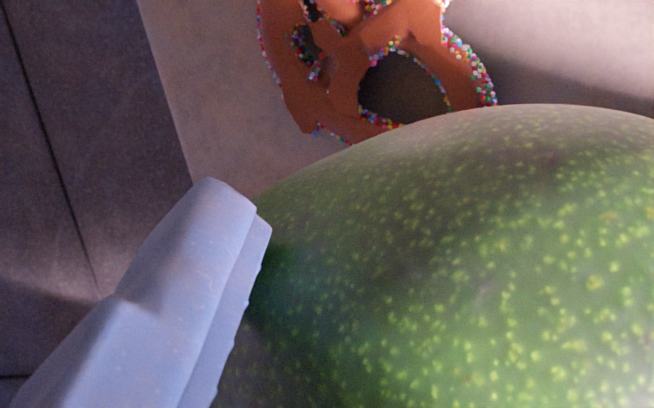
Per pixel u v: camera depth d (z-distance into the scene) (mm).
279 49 286
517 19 266
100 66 1316
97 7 1287
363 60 275
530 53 267
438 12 260
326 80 285
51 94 1373
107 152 1358
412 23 264
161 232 117
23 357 1583
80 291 1472
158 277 103
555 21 261
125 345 90
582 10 257
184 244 110
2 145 1452
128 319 92
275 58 288
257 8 287
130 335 91
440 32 261
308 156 312
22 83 1393
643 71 255
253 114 316
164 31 323
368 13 274
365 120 283
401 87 289
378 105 294
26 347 1572
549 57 265
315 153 310
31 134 1416
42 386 89
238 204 123
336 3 274
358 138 284
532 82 270
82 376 84
